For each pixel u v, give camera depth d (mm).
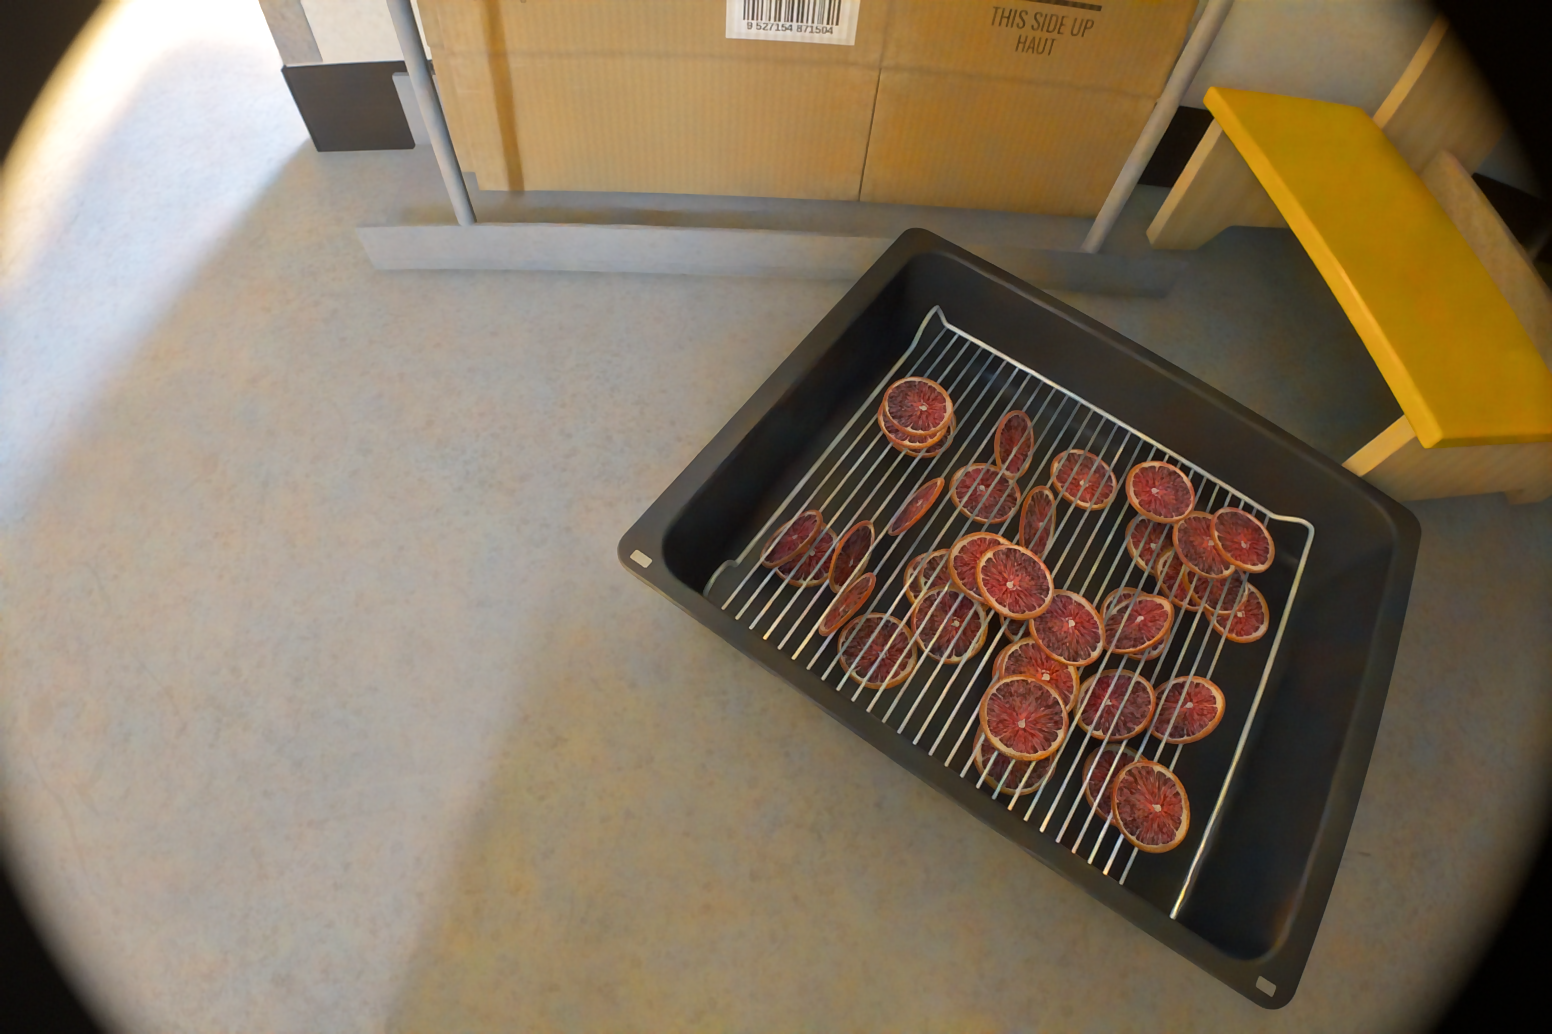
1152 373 538
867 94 624
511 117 630
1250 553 531
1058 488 580
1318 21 601
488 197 684
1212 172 645
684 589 426
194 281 632
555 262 651
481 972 403
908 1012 409
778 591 496
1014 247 643
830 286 672
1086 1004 414
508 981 402
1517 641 548
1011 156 673
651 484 562
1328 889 366
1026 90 620
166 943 389
